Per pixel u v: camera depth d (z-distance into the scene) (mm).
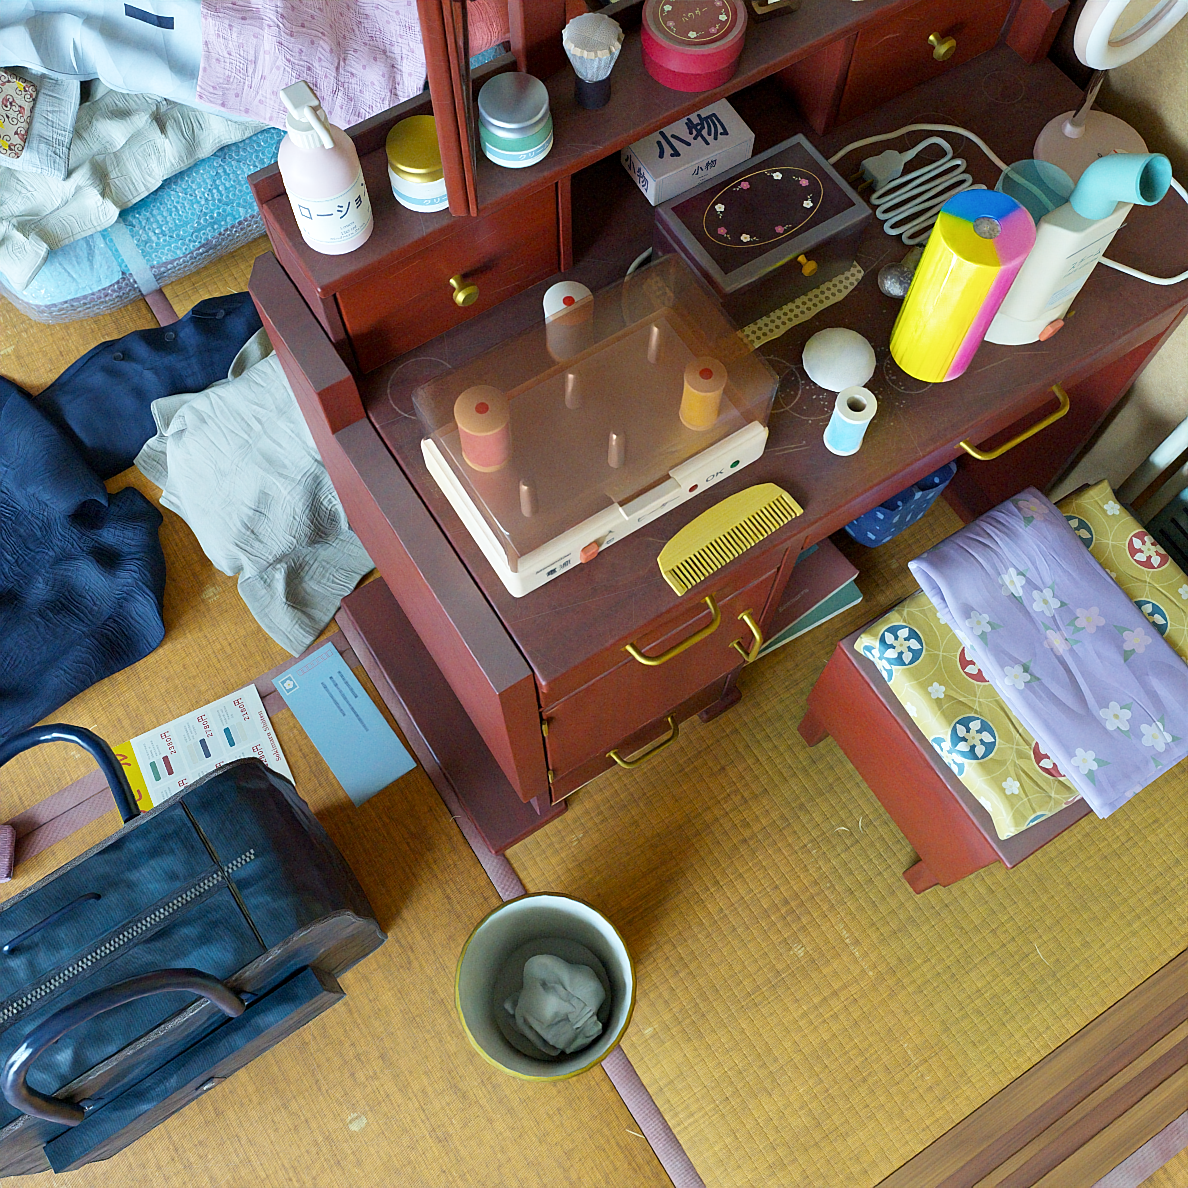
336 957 1284
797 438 975
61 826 1450
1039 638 1143
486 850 1441
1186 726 1109
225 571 1551
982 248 828
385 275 903
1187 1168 1309
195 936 1114
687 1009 1373
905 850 1444
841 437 945
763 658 1538
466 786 1441
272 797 1184
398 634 1515
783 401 988
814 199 960
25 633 1520
